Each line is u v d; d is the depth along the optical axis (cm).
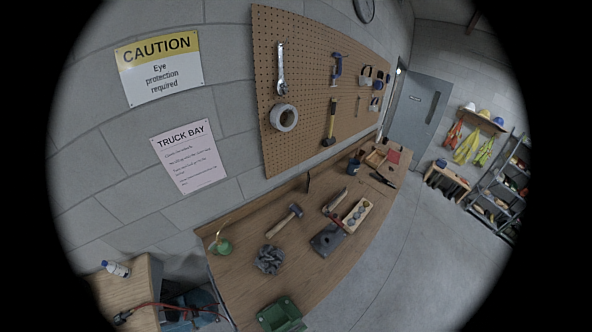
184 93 31.7
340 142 111.8
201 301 57.3
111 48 11.0
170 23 18.4
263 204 81.0
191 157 42.2
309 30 42.1
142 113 25.5
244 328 28.1
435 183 180.0
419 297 61.8
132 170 28.7
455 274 60.1
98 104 14.6
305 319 71.6
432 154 194.2
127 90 19.5
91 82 10.7
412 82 172.6
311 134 76.7
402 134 229.2
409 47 142.0
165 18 16.7
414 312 51.4
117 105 19.1
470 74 83.4
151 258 43.3
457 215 124.5
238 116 47.5
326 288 43.0
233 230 67.3
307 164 94.3
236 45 33.5
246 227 69.5
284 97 53.2
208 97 37.2
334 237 63.0
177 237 51.7
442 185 185.1
